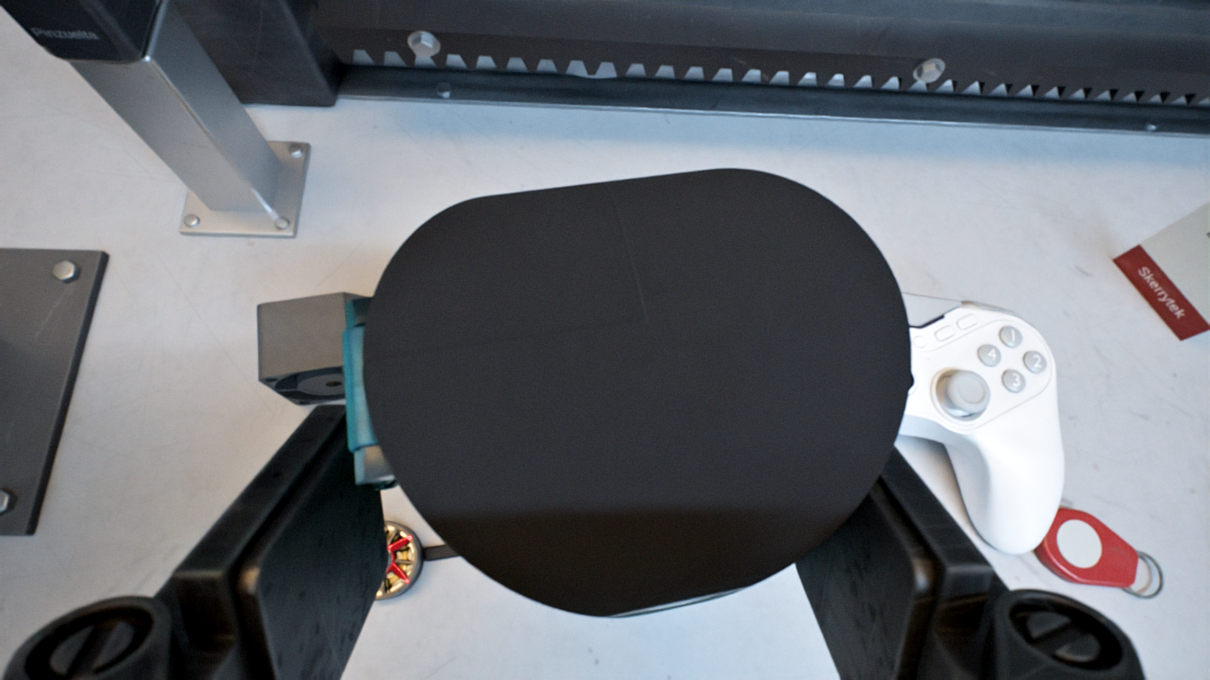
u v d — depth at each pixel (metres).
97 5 0.193
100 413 0.274
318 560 0.083
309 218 0.311
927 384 0.265
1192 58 0.293
